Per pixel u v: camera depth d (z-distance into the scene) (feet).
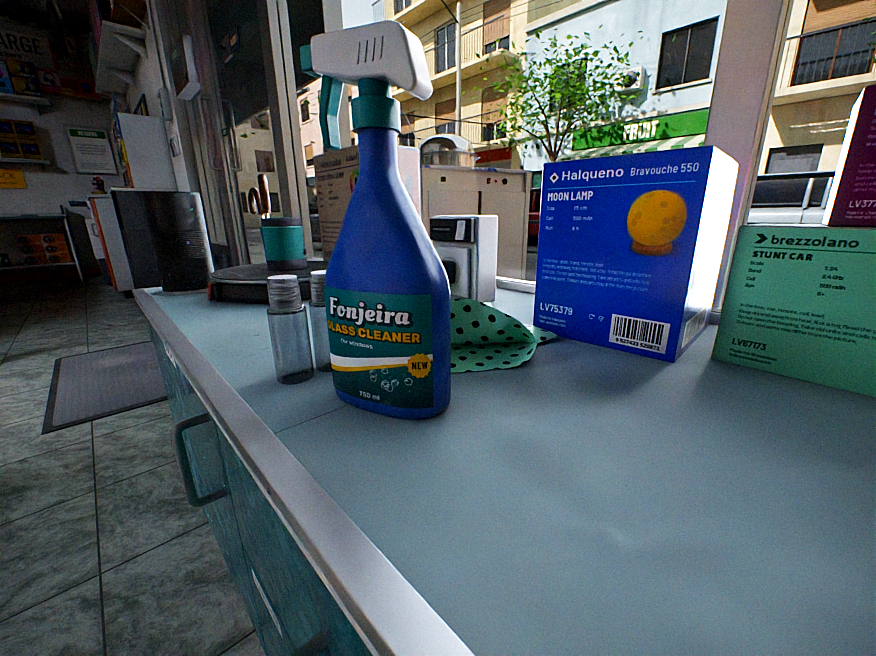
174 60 7.388
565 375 1.178
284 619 1.164
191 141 8.312
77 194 14.587
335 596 0.566
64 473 3.435
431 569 0.537
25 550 2.629
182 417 2.284
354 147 2.626
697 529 0.599
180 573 2.463
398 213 0.823
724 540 0.578
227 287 2.174
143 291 2.575
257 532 1.182
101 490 3.219
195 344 1.496
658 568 0.534
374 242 0.841
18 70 12.479
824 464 0.747
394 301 0.834
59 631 2.107
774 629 0.451
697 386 1.093
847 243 0.996
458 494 0.682
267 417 0.948
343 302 0.897
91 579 2.419
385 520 0.625
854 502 0.648
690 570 0.530
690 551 0.560
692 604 0.483
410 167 2.781
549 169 1.421
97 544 2.682
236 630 2.119
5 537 2.737
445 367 0.920
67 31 13.448
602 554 0.558
